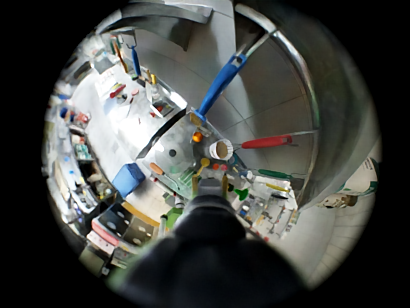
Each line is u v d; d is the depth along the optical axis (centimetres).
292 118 14.2
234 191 69.5
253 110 25.3
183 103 47.8
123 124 26.4
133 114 30.4
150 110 37.6
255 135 36.0
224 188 15.5
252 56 6.9
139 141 35.0
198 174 49.7
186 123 51.3
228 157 53.8
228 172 66.5
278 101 14.4
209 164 58.6
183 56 13.3
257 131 32.9
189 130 52.3
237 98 25.4
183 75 25.3
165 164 32.3
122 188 48.9
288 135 8.1
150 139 39.9
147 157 38.0
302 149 16.9
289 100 11.0
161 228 27.5
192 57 13.6
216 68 16.6
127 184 55.6
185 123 50.9
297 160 22.2
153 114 36.3
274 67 6.2
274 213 109.4
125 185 53.2
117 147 63.9
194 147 53.8
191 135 53.0
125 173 56.1
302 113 9.7
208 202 6.4
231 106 31.2
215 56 11.5
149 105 36.6
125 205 52.6
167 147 32.7
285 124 18.3
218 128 54.4
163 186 43.3
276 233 60.5
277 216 95.9
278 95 12.8
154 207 93.7
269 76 9.8
